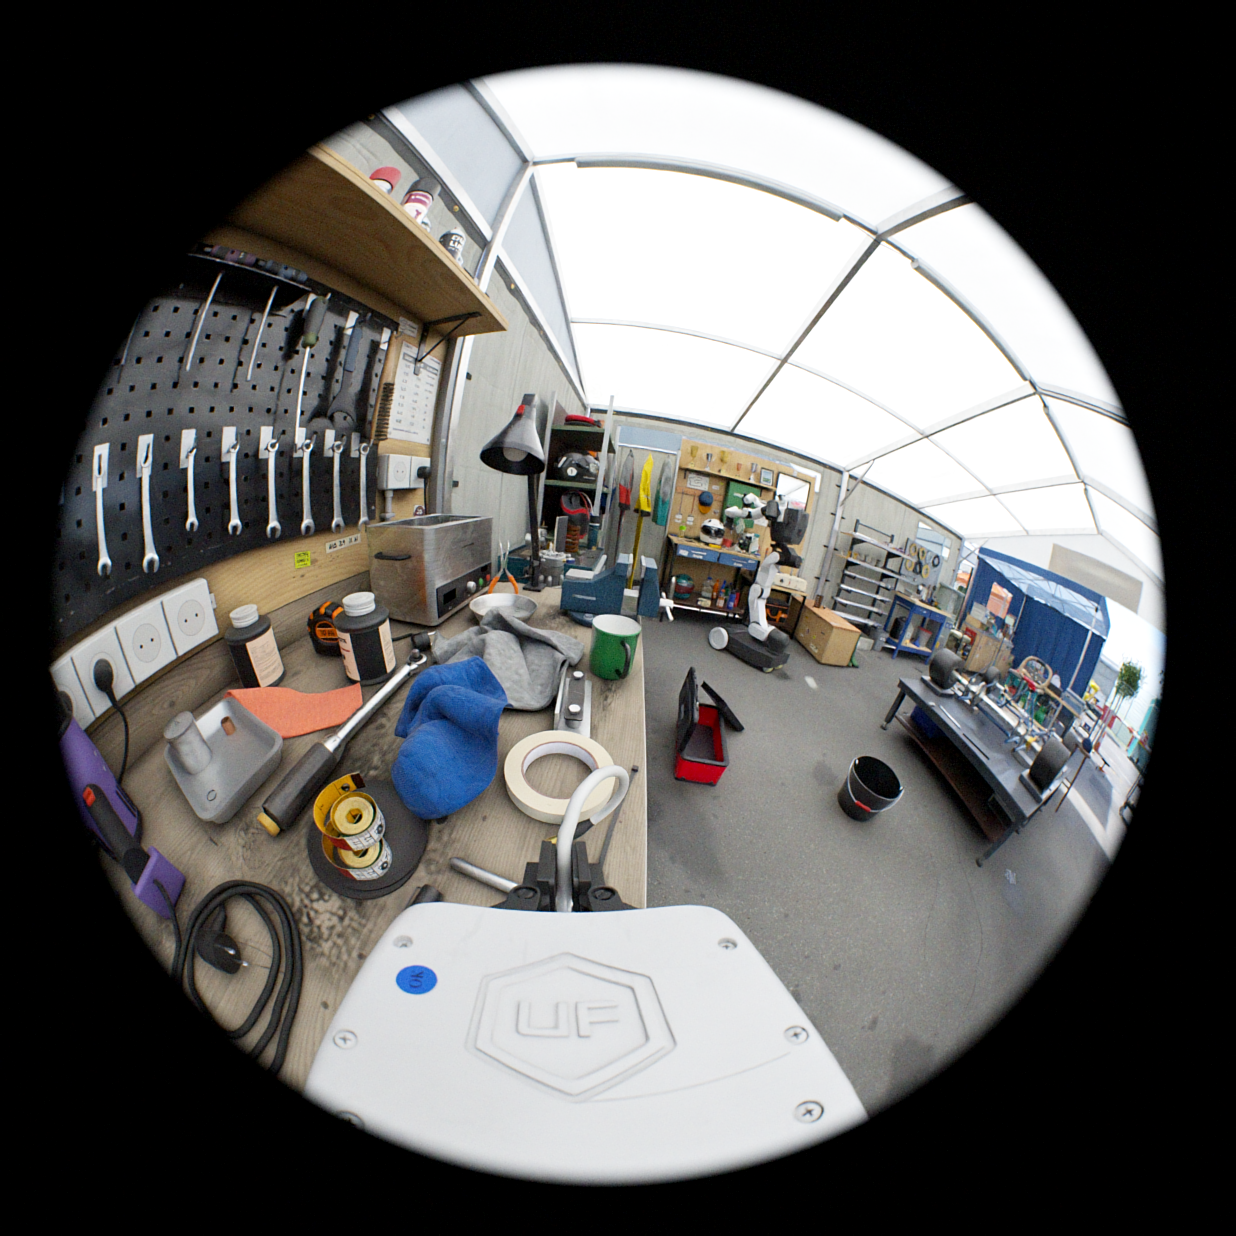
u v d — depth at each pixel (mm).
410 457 623
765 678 2383
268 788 173
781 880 837
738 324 1401
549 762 328
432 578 527
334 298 205
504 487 1527
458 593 632
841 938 532
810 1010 307
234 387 139
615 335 1804
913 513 2914
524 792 264
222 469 179
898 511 2959
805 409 2147
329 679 363
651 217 659
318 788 207
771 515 2136
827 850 932
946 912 392
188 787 88
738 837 1053
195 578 181
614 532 3555
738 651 2626
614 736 384
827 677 2517
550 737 341
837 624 2639
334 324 254
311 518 374
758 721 1835
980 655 2917
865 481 2914
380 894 143
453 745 244
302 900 102
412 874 172
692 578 3584
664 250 895
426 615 549
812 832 1037
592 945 51
